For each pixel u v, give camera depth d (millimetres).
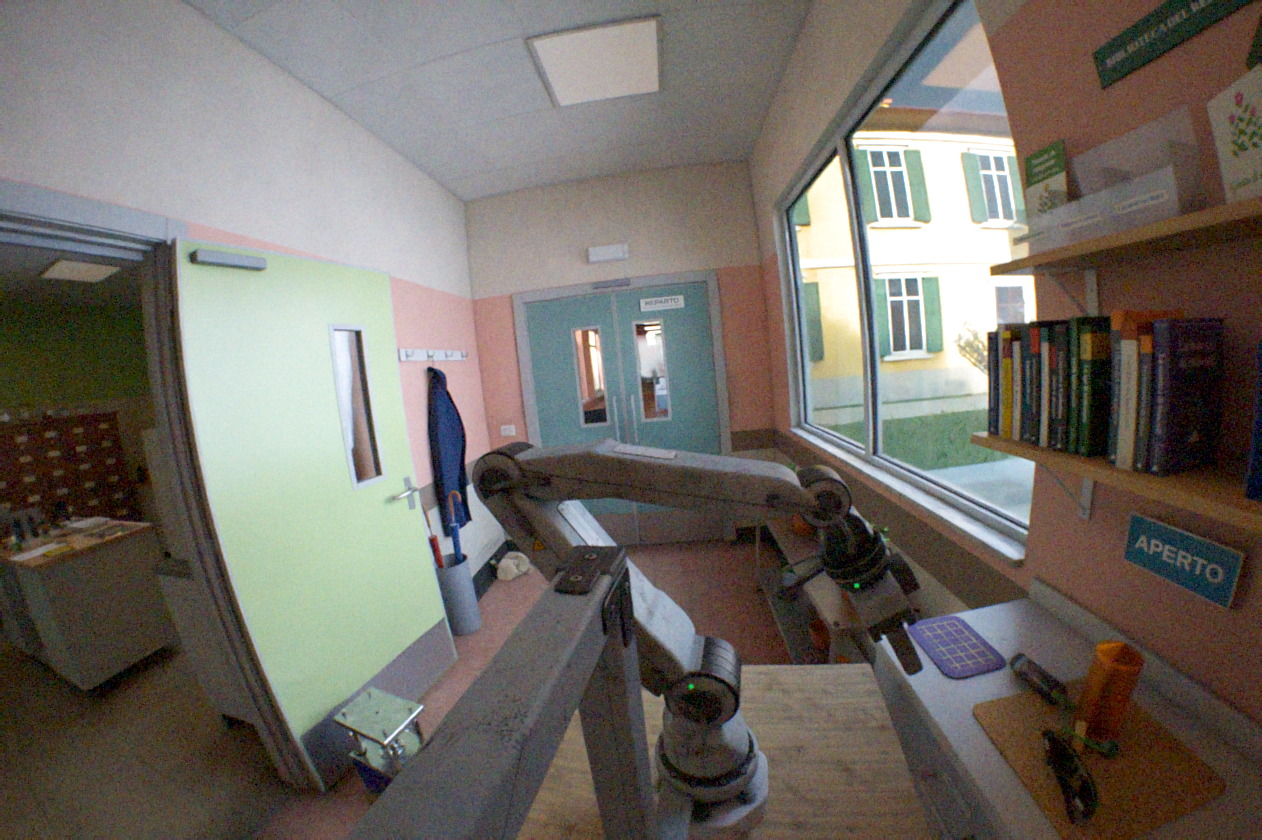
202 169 1042
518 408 3375
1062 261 495
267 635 1136
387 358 1813
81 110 612
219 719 1458
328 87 1524
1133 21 314
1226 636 297
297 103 1432
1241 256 277
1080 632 565
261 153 1285
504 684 126
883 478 1476
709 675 425
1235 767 214
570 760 572
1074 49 434
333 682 1343
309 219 1583
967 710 504
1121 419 387
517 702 118
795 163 1985
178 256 934
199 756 1216
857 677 664
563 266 3190
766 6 1380
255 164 1264
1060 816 292
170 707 1460
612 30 1507
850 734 544
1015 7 514
